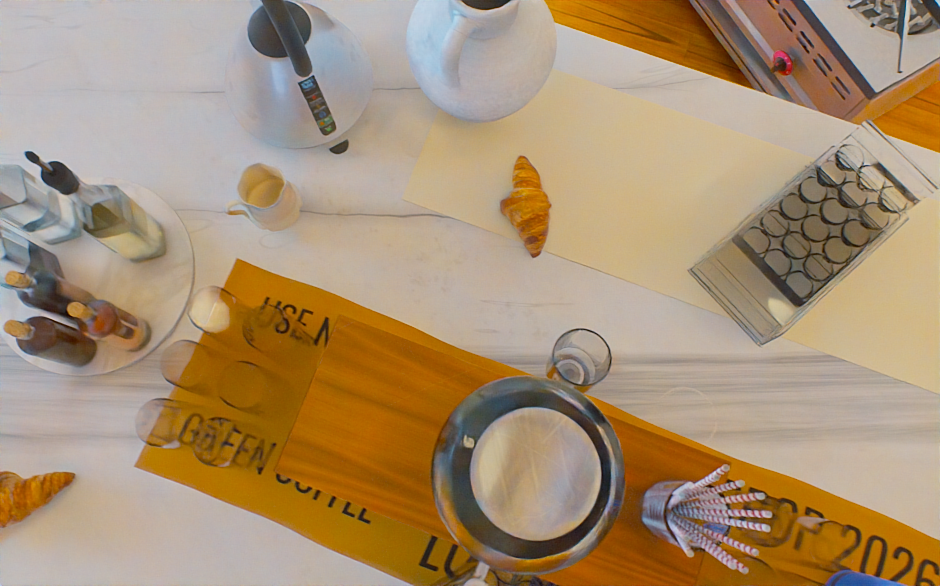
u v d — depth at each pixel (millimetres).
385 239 1167
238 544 1070
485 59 1011
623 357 1128
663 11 2457
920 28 1987
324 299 1145
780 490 1086
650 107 1213
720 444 1101
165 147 1199
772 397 1116
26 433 1102
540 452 687
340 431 949
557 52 1236
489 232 1170
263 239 1166
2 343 1131
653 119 1209
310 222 1172
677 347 1132
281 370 1122
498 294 1149
